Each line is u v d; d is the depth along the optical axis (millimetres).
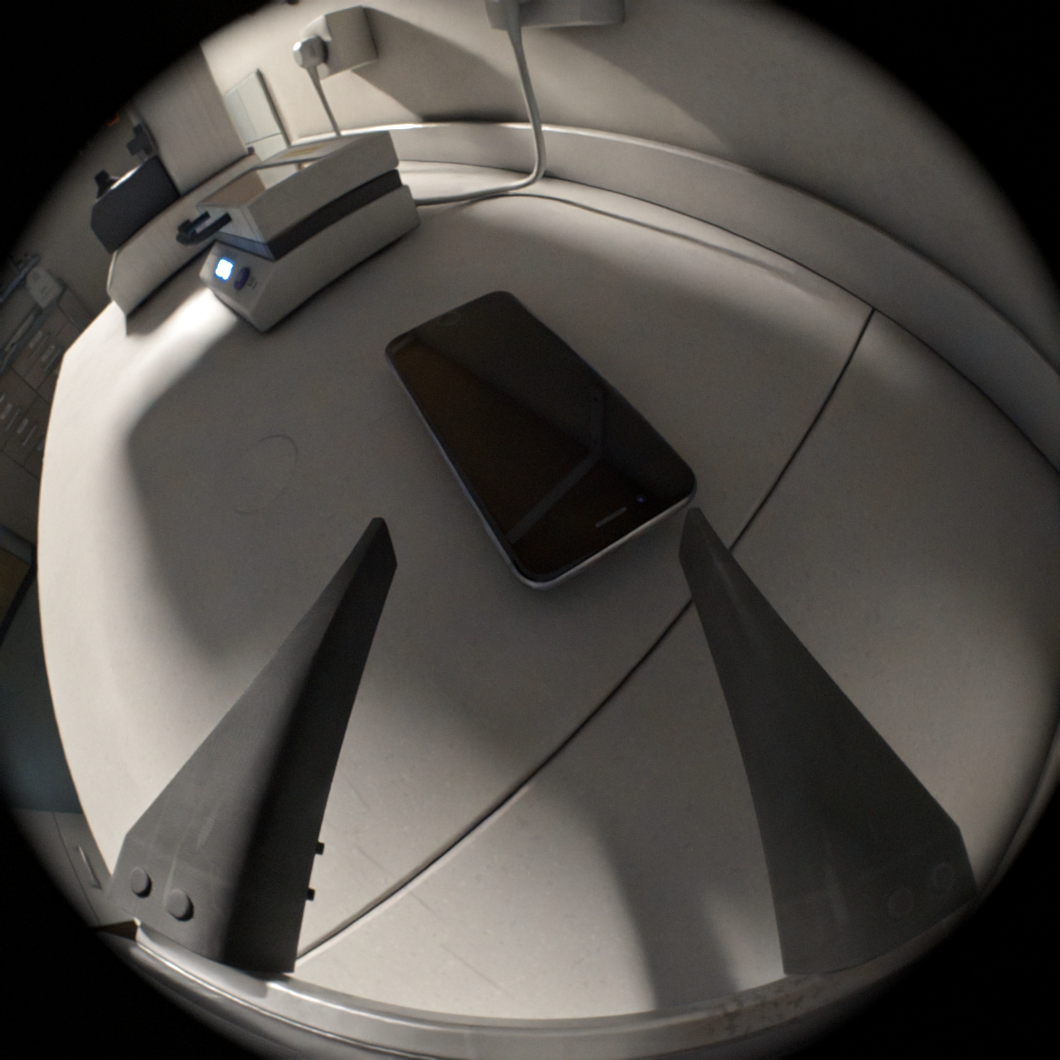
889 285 168
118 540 184
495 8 139
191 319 284
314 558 160
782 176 178
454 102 282
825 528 139
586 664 132
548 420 149
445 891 104
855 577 129
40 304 945
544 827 111
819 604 128
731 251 219
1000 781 80
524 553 129
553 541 130
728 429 162
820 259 194
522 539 131
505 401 155
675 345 184
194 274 345
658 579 140
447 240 255
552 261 226
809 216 177
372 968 90
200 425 210
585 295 207
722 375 174
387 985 87
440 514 161
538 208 263
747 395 168
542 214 258
